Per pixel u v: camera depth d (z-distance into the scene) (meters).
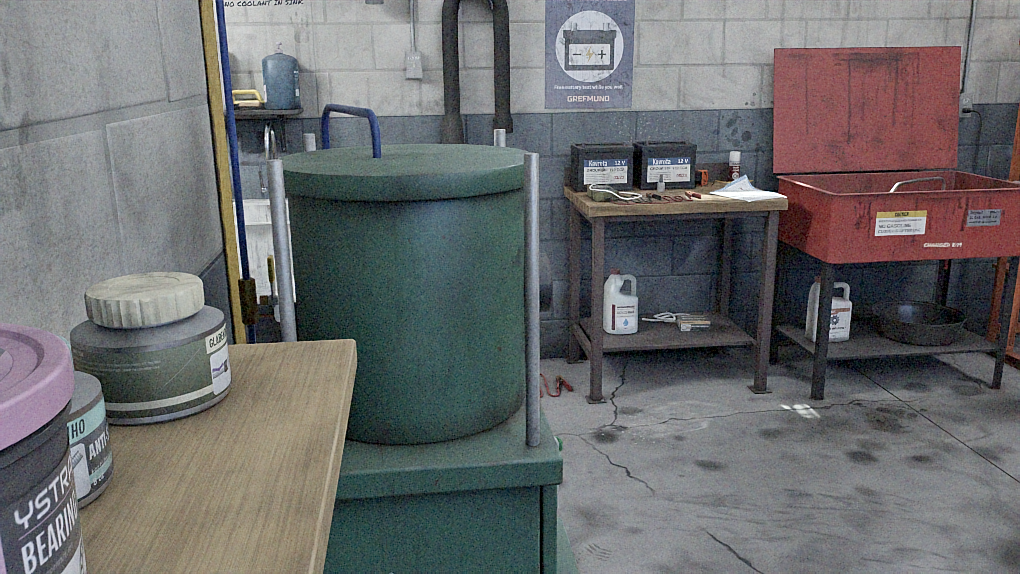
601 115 3.924
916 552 2.532
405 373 0.811
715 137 4.016
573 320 4.091
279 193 0.736
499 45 3.700
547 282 0.901
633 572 2.453
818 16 3.925
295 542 0.312
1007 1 4.013
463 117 3.851
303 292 0.844
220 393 0.438
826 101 3.908
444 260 0.791
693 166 3.812
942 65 3.952
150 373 0.407
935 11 3.983
